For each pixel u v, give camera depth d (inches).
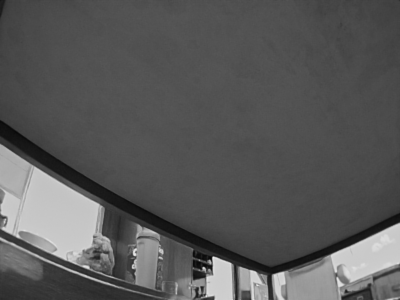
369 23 11.46
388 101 15.57
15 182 65.42
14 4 10.61
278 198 25.78
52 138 18.89
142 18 12.20
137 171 22.14
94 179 23.23
